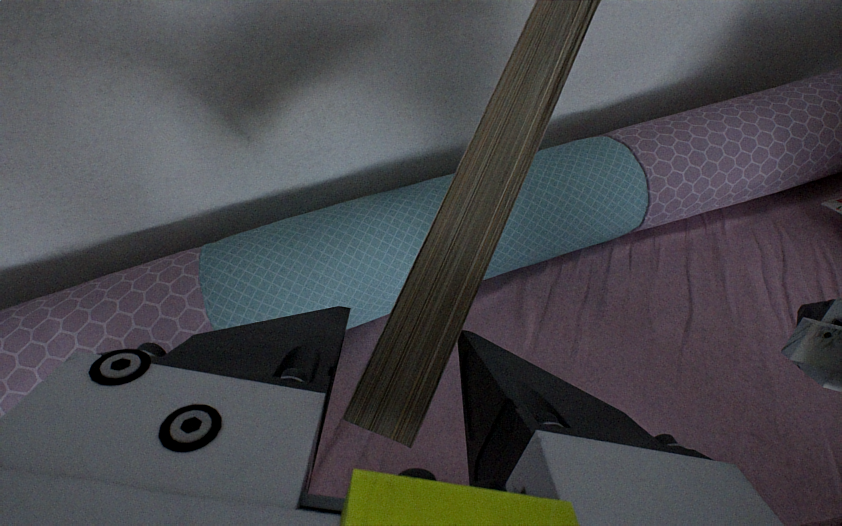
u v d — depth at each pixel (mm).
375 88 464
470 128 551
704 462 76
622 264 552
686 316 492
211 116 424
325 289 426
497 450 90
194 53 379
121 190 448
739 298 502
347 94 458
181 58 378
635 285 527
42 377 371
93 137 400
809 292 499
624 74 576
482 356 114
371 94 468
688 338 472
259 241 438
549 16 144
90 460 51
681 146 504
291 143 477
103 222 467
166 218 491
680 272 535
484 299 528
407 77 468
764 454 386
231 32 377
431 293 121
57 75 355
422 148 548
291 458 57
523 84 138
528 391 97
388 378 115
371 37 422
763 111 529
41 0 318
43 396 57
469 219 127
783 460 382
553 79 139
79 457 51
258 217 537
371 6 401
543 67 140
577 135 632
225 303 405
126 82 377
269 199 522
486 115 134
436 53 459
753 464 382
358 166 533
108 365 63
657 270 540
